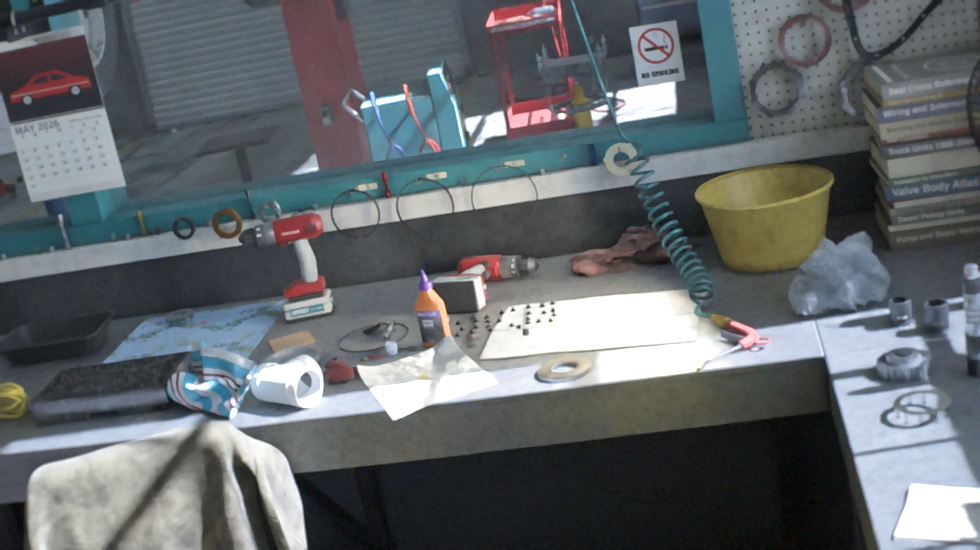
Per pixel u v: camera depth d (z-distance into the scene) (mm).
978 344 2203
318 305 3234
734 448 3458
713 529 3544
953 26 3029
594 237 3305
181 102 12326
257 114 12193
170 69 12246
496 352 2783
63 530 2456
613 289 3019
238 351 3123
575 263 3173
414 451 2639
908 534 1802
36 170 3466
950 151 2795
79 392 2898
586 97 7278
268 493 2532
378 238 3391
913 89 2753
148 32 12175
